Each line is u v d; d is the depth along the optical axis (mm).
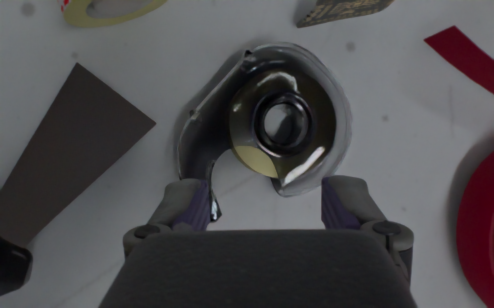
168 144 234
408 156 251
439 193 254
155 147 233
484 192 229
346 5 215
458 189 255
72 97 224
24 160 219
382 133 249
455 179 255
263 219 241
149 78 233
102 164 225
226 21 237
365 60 247
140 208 233
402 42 250
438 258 254
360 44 247
